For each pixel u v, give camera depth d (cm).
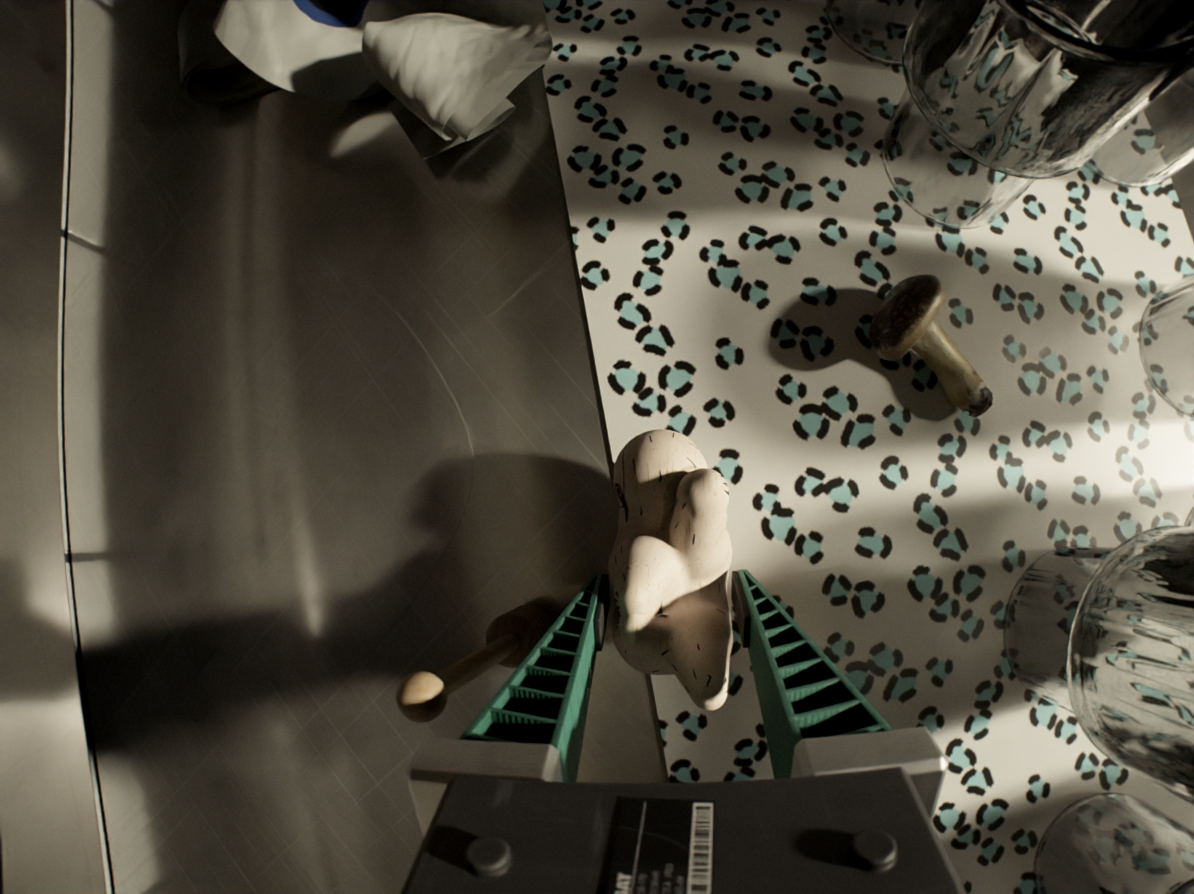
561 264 25.4
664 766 22.9
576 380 24.8
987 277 23.1
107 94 30.5
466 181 26.4
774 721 12.7
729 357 24.1
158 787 25.6
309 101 28.2
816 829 7.2
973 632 21.8
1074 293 22.5
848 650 22.4
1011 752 21.0
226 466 26.5
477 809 8.0
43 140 20.7
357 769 24.4
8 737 16.2
